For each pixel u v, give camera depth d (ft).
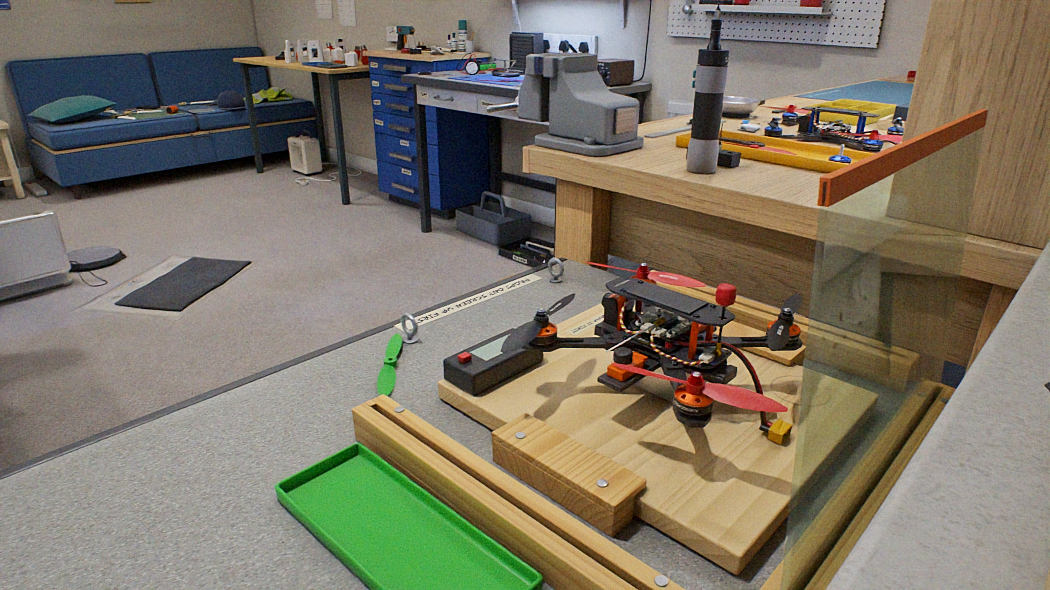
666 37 8.979
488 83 9.092
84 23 14.126
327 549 1.427
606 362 2.061
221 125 14.300
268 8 16.117
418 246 10.513
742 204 2.461
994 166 1.924
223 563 1.384
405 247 10.465
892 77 6.690
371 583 1.309
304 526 1.489
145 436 1.785
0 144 13.653
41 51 13.708
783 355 2.058
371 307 8.410
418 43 12.053
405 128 11.431
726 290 1.649
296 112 15.462
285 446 1.757
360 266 9.699
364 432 1.740
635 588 1.222
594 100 2.949
